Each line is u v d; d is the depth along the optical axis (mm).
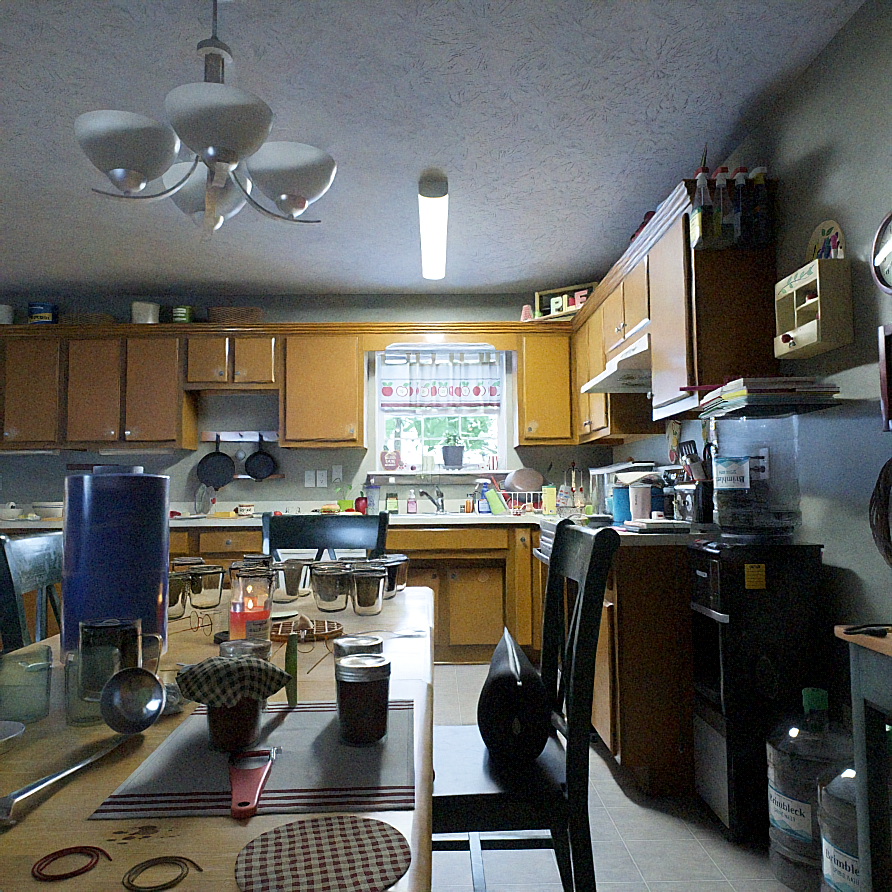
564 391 4695
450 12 2079
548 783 1489
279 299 5027
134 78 2394
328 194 3344
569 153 2959
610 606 2562
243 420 4971
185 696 840
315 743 891
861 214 2074
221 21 2109
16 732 892
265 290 4925
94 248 4049
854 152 2106
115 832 664
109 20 2100
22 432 4617
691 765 2487
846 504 2163
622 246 4101
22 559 1622
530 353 4706
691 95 2531
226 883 576
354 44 2224
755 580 2176
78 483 1247
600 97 2538
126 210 3510
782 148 2539
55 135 2770
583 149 2925
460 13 2084
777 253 2583
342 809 705
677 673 2504
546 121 2700
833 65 2212
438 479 4934
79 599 1232
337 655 1002
